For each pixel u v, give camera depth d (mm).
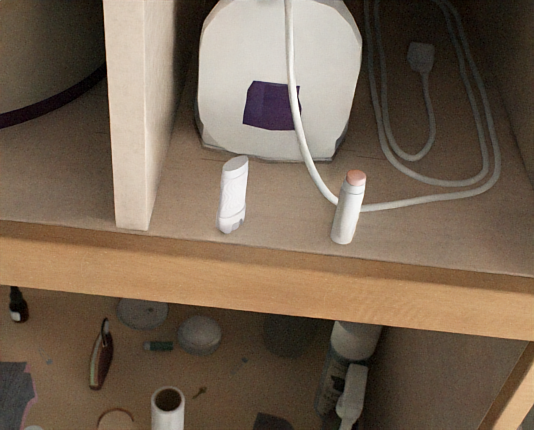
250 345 1242
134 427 1106
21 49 528
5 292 1272
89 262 489
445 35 754
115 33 393
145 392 1153
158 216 509
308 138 550
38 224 491
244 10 480
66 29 551
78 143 560
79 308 1263
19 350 1186
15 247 483
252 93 524
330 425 983
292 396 1176
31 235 483
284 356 1233
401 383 935
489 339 636
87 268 494
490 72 707
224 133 551
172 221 507
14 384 1121
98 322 1245
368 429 1110
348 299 502
